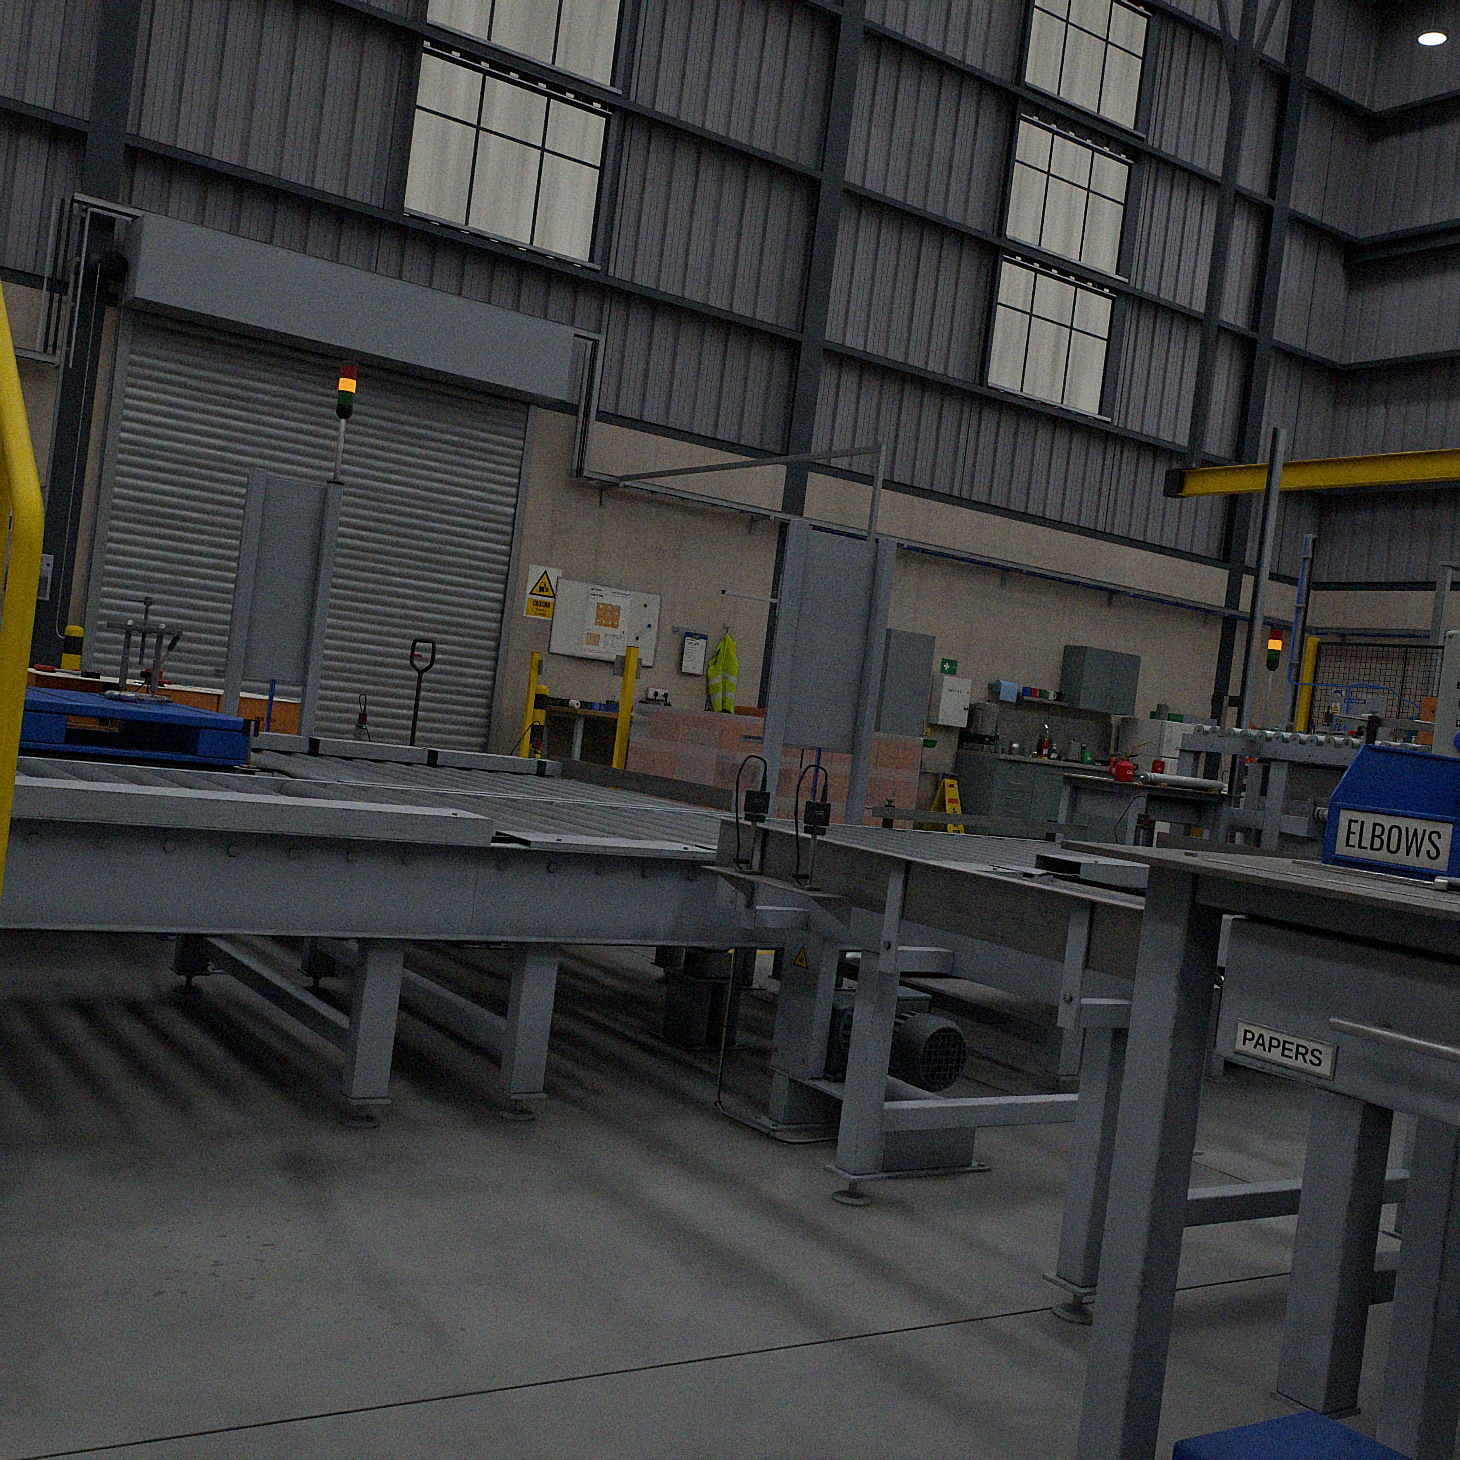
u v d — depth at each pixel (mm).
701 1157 3356
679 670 13613
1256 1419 2332
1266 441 17925
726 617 13838
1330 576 18353
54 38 10738
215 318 10854
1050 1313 2671
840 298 14503
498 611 12593
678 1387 2197
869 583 5789
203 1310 2259
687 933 3672
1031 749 15861
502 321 11933
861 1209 3127
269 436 11479
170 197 11225
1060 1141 3886
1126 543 16508
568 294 12992
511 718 12772
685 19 13434
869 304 14720
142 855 2984
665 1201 3024
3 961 4474
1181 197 16861
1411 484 17387
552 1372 2195
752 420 14075
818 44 14164
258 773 4876
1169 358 16944
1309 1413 1487
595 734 12927
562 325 12472
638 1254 2712
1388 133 18286
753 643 14015
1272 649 7920
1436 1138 1658
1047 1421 2235
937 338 15169
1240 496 17431
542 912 3460
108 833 2947
